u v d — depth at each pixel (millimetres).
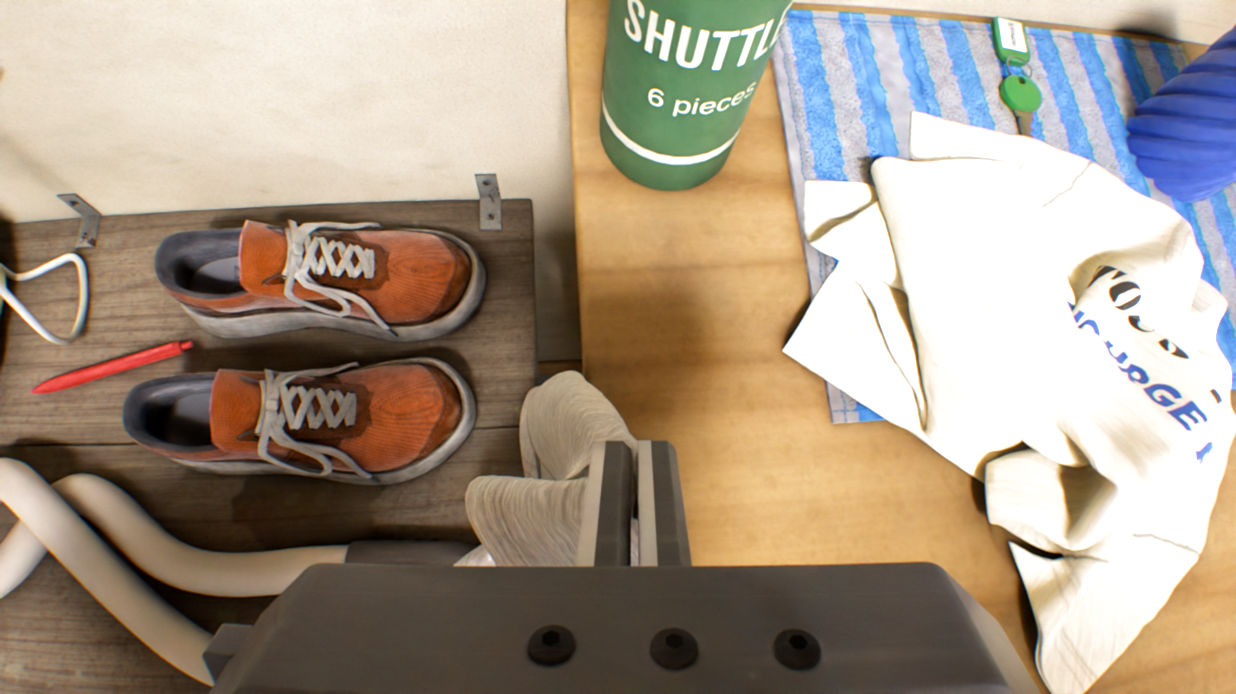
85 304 499
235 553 447
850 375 299
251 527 470
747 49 236
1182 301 311
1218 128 309
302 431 429
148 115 417
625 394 295
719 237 324
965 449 289
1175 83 332
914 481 298
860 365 300
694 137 283
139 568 451
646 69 250
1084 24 403
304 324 505
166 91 397
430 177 533
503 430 512
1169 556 296
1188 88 320
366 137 473
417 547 451
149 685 428
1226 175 331
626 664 77
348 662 76
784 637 79
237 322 485
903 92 357
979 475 299
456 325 515
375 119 454
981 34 378
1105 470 257
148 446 405
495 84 431
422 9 362
